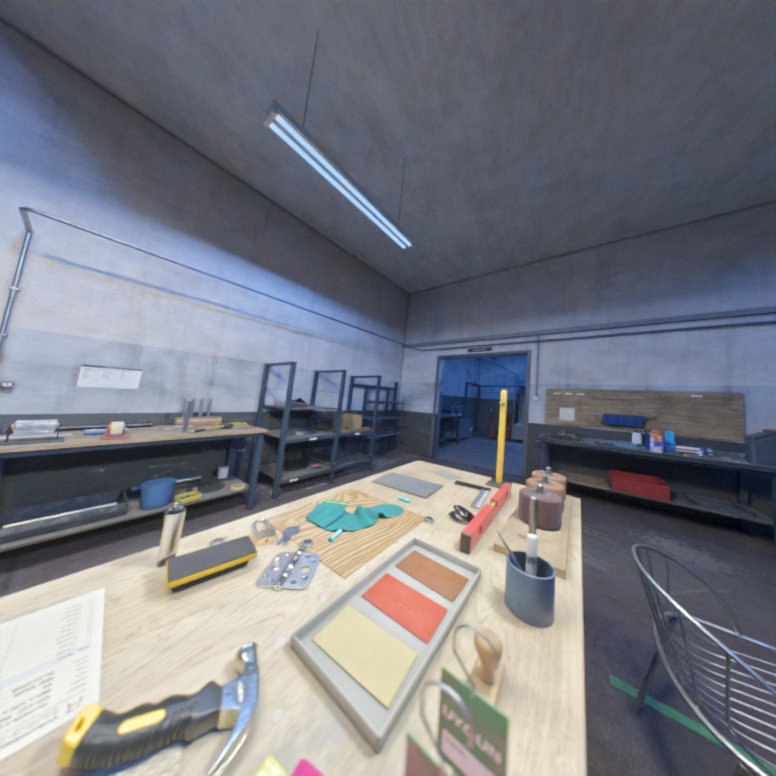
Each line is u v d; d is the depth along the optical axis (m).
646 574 0.643
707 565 1.606
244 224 2.487
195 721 0.224
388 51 1.476
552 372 3.229
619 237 2.949
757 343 2.281
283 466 2.656
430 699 0.266
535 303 3.472
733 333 2.374
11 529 1.205
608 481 2.592
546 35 1.376
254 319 2.582
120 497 1.687
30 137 1.518
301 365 3.029
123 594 0.375
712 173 2.105
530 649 0.327
